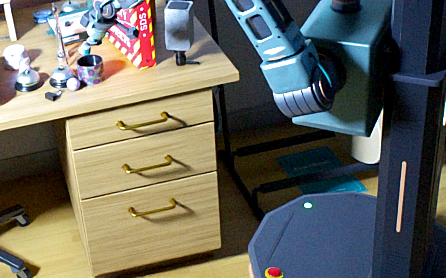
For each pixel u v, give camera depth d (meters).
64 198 2.861
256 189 2.596
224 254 2.481
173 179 2.237
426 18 1.533
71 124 2.082
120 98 2.045
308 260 2.065
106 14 1.783
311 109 1.560
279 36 1.529
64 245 2.635
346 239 2.112
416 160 1.686
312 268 2.038
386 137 1.710
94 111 2.074
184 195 2.260
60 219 2.759
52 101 2.077
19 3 2.676
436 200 1.878
